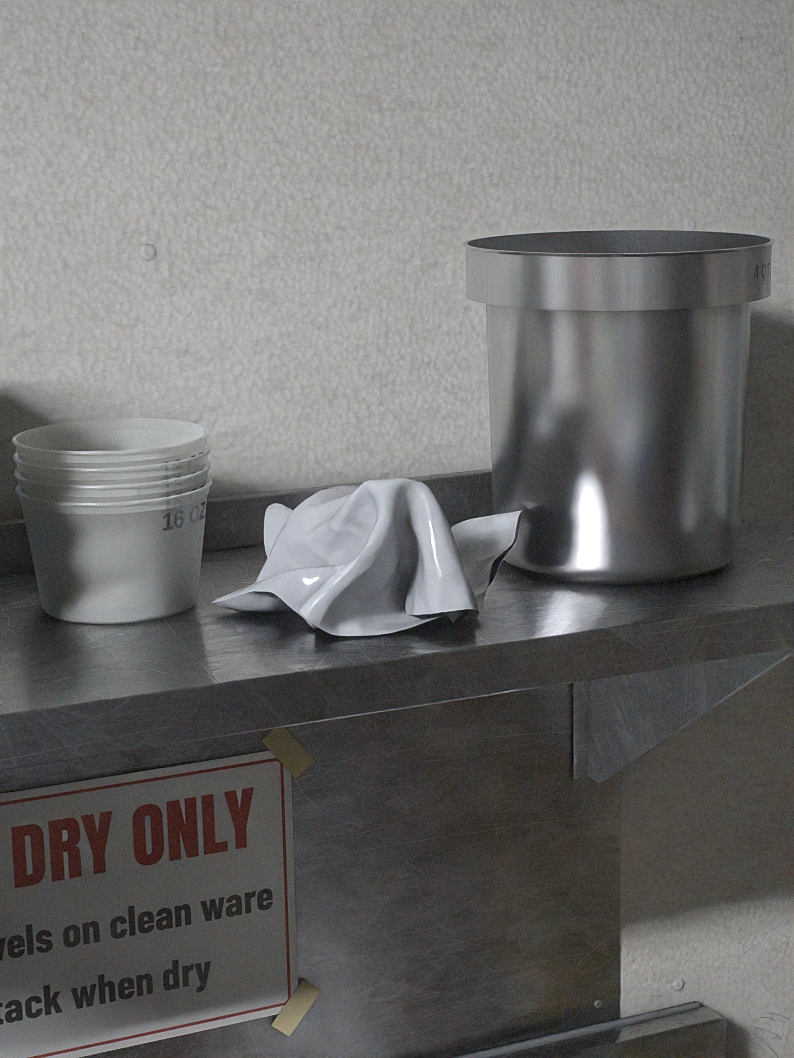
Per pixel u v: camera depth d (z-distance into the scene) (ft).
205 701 3.352
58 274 4.110
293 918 4.623
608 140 4.571
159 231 4.180
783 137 4.763
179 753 4.428
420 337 4.475
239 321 4.291
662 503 3.886
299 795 4.571
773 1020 5.290
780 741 5.116
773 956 5.247
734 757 5.066
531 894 4.888
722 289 3.792
